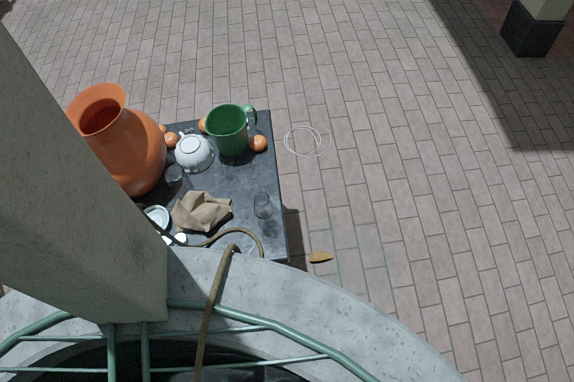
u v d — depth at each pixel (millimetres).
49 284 394
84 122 918
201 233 1037
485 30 2275
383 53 2153
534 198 1654
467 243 1567
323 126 1895
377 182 1732
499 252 1536
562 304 1396
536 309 1398
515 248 1539
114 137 893
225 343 606
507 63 2114
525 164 1749
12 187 258
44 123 314
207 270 663
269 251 1005
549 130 1852
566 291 1422
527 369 1282
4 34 251
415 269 1526
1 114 249
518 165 1748
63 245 329
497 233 1580
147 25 2410
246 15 2385
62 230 331
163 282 624
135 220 537
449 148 1809
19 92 274
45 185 310
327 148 1829
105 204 441
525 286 1452
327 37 2237
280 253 1001
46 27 2555
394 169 1762
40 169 303
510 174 1724
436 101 1960
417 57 2134
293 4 2427
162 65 2185
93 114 944
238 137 1070
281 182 1752
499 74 2064
